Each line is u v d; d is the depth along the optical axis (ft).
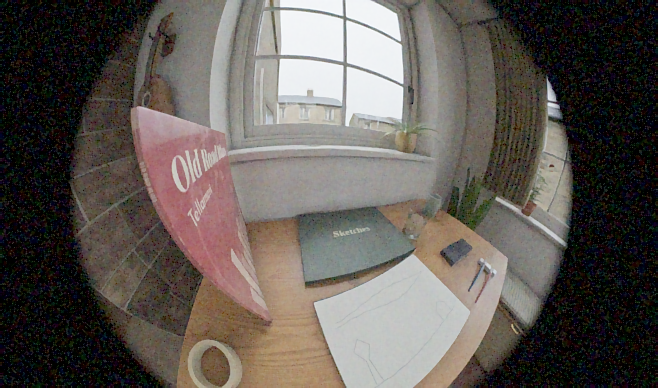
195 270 1.461
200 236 0.218
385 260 0.838
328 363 0.260
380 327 0.404
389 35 1.088
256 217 1.453
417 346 0.231
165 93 0.437
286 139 1.592
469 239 0.876
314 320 0.499
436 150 1.770
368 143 1.901
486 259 0.495
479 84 0.920
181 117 0.716
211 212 0.340
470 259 0.639
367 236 1.111
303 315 0.525
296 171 1.342
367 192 1.712
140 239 0.524
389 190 1.817
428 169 1.905
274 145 1.585
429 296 0.491
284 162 1.267
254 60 1.039
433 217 1.394
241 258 0.544
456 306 0.332
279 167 1.276
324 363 0.261
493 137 1.087
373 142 1.915
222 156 0.670
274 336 0.380
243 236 0.836
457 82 1.198
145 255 0.531
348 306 0.556
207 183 0.353
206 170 0.358
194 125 0.248
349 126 1.792
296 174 1.356
